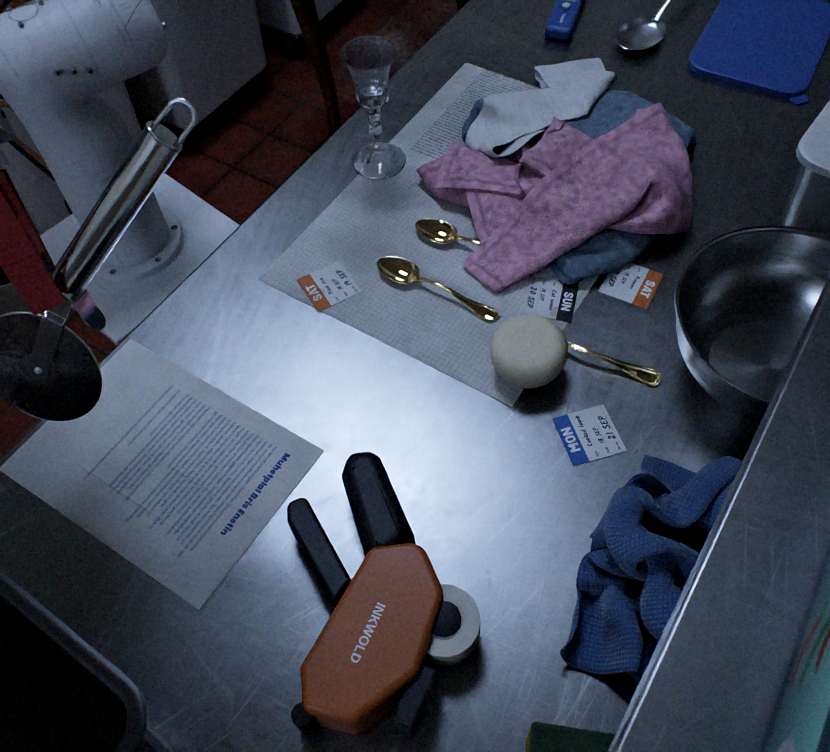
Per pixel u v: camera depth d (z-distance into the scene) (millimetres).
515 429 710
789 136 911
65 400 576
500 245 808
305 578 641
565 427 708
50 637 473
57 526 675
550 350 700
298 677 598
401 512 625
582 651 597
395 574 588
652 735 333
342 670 551
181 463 703
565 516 662
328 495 681
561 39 1026
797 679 321
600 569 615
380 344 769
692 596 365
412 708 545
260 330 784
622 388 730
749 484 395
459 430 712
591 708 578
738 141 910
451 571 639
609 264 794
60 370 563
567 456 693
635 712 339
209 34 2022
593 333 766
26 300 508
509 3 1082
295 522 631
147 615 629
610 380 735
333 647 560
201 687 597
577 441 700
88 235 497
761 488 394
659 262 813
